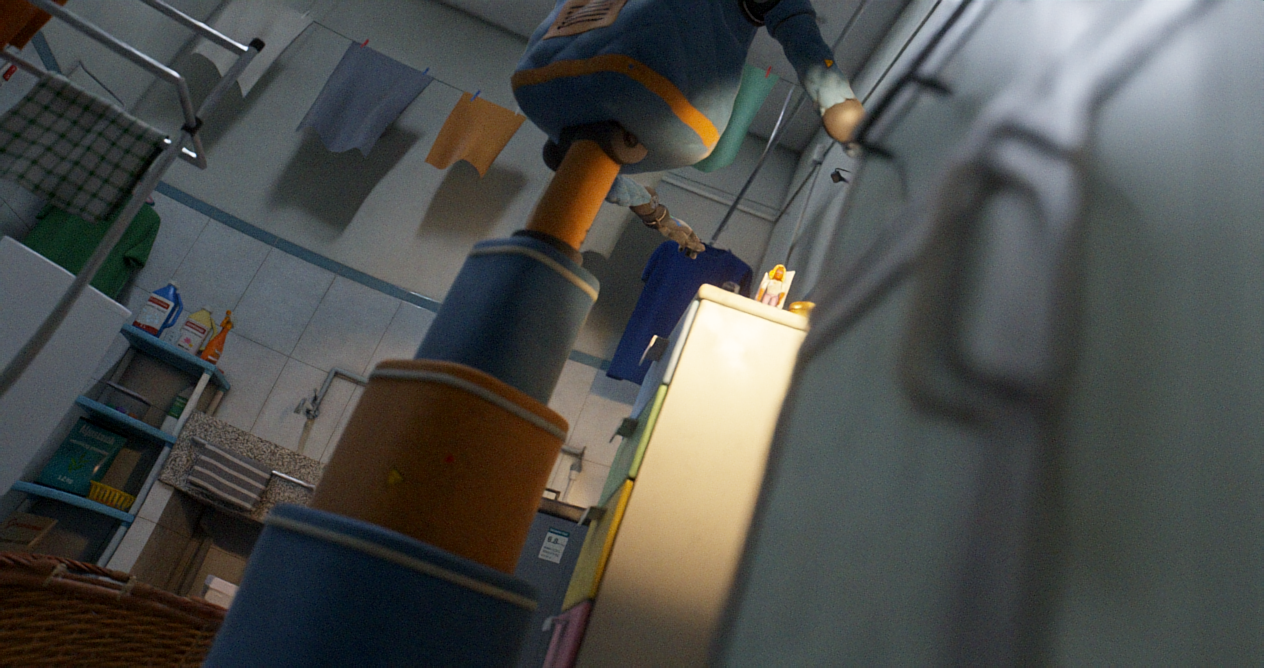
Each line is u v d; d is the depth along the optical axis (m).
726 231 4.290
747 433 1.517
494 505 1.044
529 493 1.107
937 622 0.272
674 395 1.478
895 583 0.323
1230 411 0.210
